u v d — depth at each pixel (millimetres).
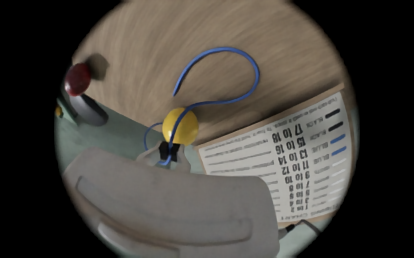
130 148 737
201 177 71
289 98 134
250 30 63
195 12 51
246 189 65
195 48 90
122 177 51
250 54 89
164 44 82
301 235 86
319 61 55
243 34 69
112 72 99
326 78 69
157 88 142
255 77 116
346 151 52
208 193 59
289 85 112
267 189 65
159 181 59
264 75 110
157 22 56
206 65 110
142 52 86
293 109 132
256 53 86
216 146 276
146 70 111
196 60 101
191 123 144
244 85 131
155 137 967
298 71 87
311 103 105
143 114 205
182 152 103
